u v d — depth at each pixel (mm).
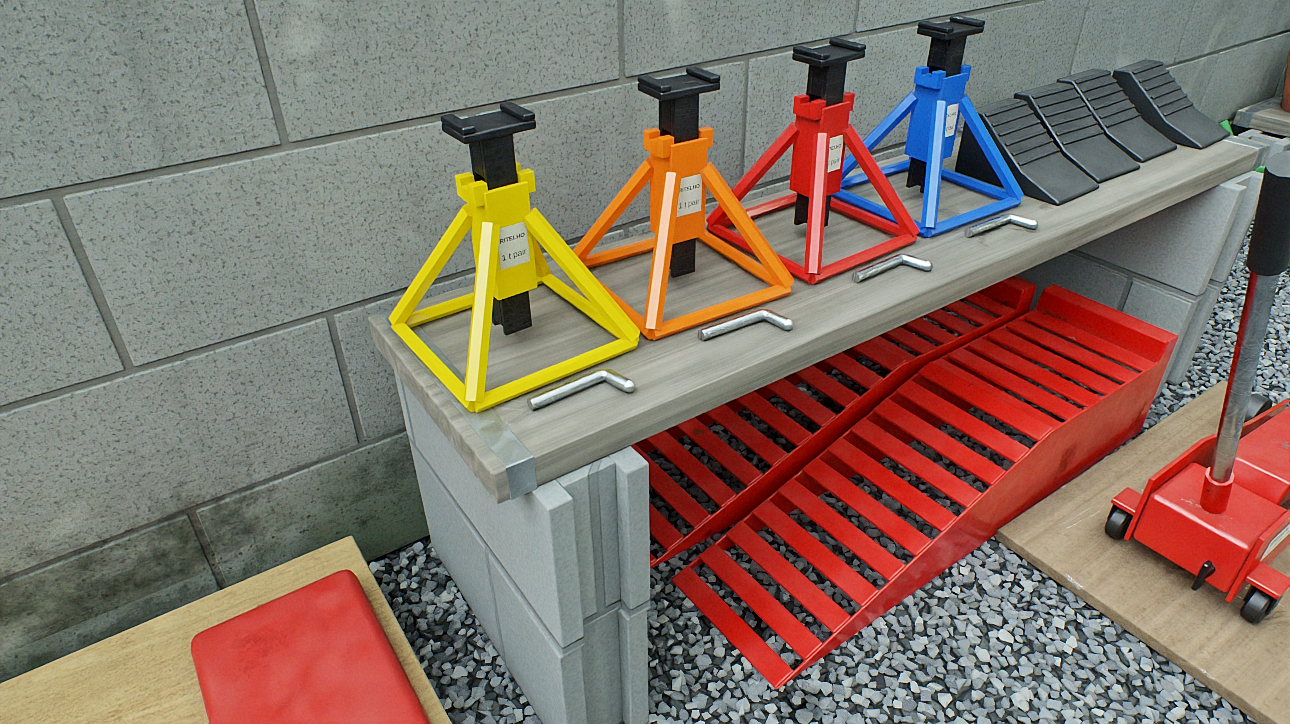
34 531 849
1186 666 959
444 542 1058
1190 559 1009
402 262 947
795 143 940
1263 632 986
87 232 755
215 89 762
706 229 1025
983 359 1248
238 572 1010
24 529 842
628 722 903
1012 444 1098
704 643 1014
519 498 720
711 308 835
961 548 1095
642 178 843
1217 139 1258
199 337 855
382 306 958
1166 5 1635
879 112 1296
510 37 900
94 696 858
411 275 961
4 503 820
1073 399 1164
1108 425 1224
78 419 824
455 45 870
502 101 930
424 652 1004
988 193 1095
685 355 787
